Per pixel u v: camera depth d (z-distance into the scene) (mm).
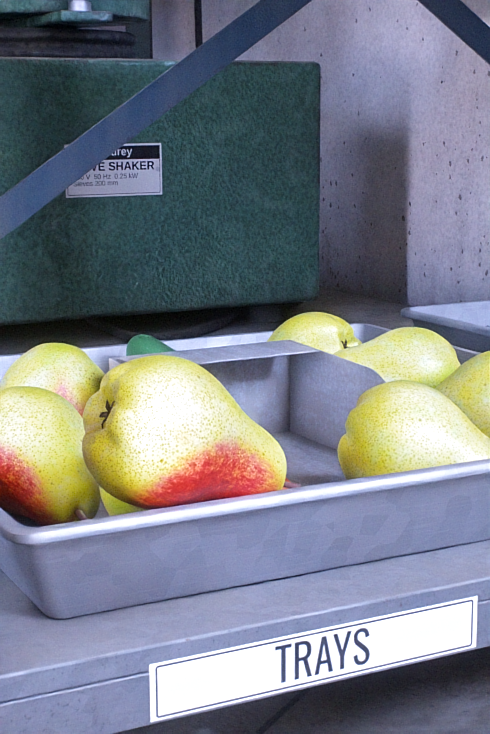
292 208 1232
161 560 587
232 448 578
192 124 1171
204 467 568
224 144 1188
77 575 569
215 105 1178
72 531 549
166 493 568
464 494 656
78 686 541
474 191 1295
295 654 586
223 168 1192
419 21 1351
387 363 872
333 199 1536
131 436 558
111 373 583
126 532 570
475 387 805
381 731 733
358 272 1501
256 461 591
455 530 665
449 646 626
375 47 1428
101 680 544
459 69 1299
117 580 580
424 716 751
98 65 1122
